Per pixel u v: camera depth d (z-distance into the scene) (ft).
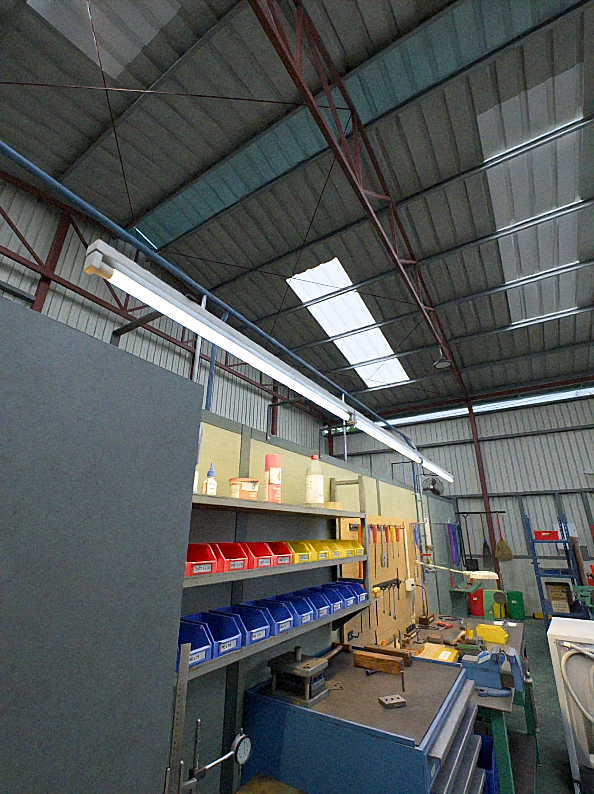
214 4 9.711
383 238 12.553
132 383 1.830
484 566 24.068
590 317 20.319
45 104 11.832
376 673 4.554
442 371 26.230
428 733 3.179
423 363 25.821
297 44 8.700
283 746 3.521
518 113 12.480
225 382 23.715
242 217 17.298
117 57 10.721
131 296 18.663
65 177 14.329
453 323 21.889
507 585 23.056
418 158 14.168
